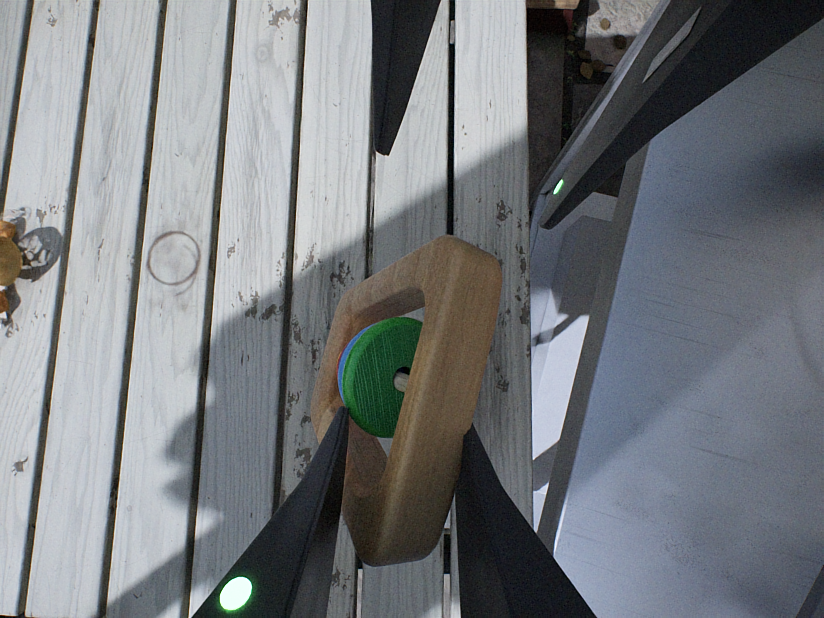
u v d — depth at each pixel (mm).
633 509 339
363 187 358
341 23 379
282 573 71
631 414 348
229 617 64
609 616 330
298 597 70
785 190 362
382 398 121
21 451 350
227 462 337
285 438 337
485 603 82
